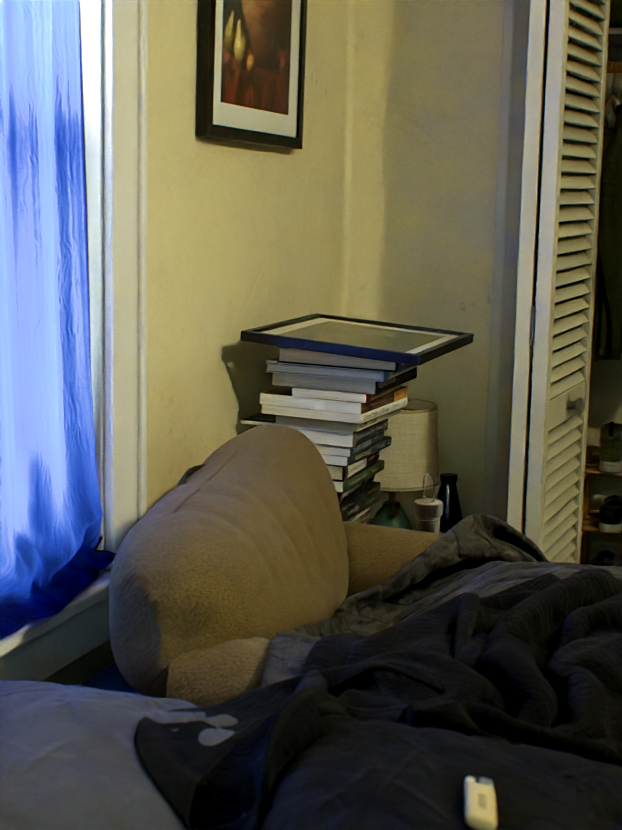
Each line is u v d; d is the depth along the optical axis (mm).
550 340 2571
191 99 2295
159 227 2223
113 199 2045
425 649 1656
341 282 3052
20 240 1871
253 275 2594
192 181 2322
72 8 1933
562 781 1290
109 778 1332
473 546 2142
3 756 1309
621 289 3938
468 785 1202
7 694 1472
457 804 1200
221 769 1442
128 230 2094
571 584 1783
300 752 1330
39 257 1882
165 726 1462
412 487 2878
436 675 1578
